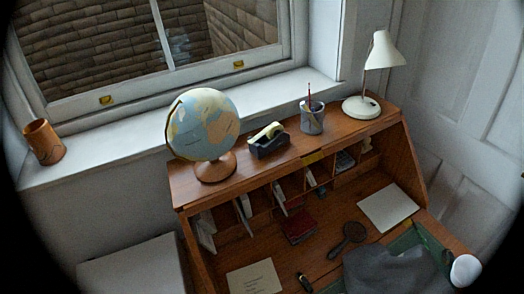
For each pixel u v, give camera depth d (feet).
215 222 2.702
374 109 2.907
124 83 2.763
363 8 2.867
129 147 2.368
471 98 2.641
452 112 2.934
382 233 2.703
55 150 2.192
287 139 2.611
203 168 2.306
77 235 2.503
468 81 2.646
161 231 3.077
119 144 2.415
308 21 3.377
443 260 2.300
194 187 2.203
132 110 2.836
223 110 1.930
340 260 2.500
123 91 2.755
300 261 2.533
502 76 2.249
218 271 2.487
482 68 2.432
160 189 2.751
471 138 2.759
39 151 2.066
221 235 2.631
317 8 3.118
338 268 2.430
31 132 1.978
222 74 3.239
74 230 2.455
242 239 2.797
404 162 3.066
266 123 3.019
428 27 2.920
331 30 2.990
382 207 2.982
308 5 3.259
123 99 2.796
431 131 3.286
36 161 2.221
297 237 2.519
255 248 2.694
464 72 2.648
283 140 2.572
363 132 2.717
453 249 2.398
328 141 2.599
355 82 3.424
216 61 3.118
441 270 2.231
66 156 2.284
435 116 3.164
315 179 3.127
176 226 3.157
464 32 2.512
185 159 2.093
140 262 2.477
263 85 3.264
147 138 2.475
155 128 2.614
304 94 2.993
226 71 3.246
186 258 2.916
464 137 2.845
